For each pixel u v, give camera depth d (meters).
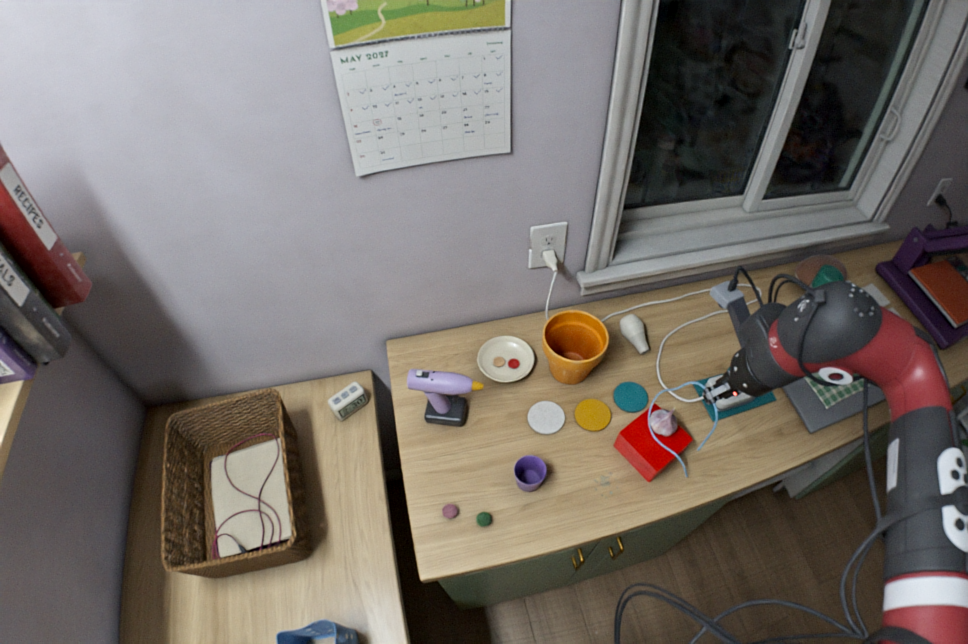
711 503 0.955
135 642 0.719
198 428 1.002
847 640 1.233
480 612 1.432
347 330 1.104
